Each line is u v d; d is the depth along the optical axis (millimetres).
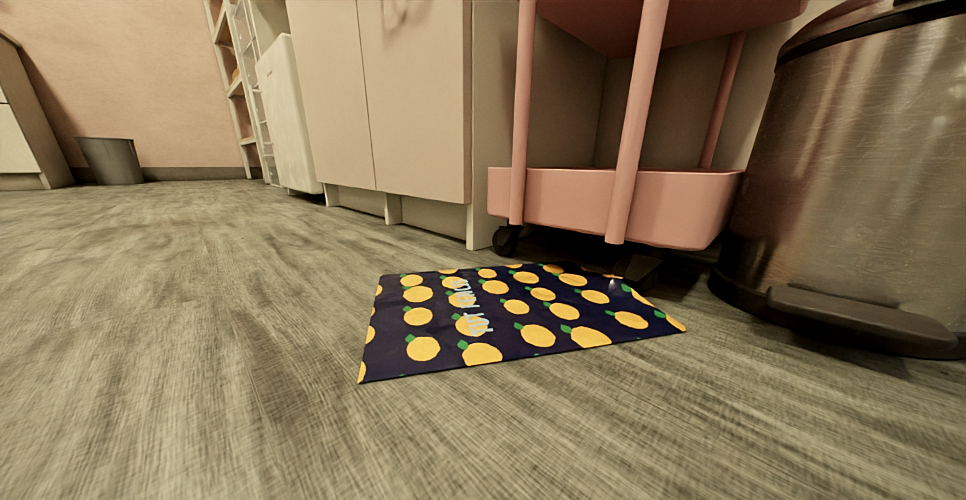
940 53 198
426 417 182
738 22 468
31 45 1634
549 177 373
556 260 479
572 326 283
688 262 476
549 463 155
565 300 337
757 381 215
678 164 641
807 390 207
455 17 406
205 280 386
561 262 462
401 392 202
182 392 200
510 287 371
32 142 1437
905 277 231
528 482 146
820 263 260
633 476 149
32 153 1408
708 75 574
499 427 176
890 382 216
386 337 263
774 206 287
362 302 330
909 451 164
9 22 1574
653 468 153
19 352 239
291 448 162
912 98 209
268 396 197
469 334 269
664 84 626
